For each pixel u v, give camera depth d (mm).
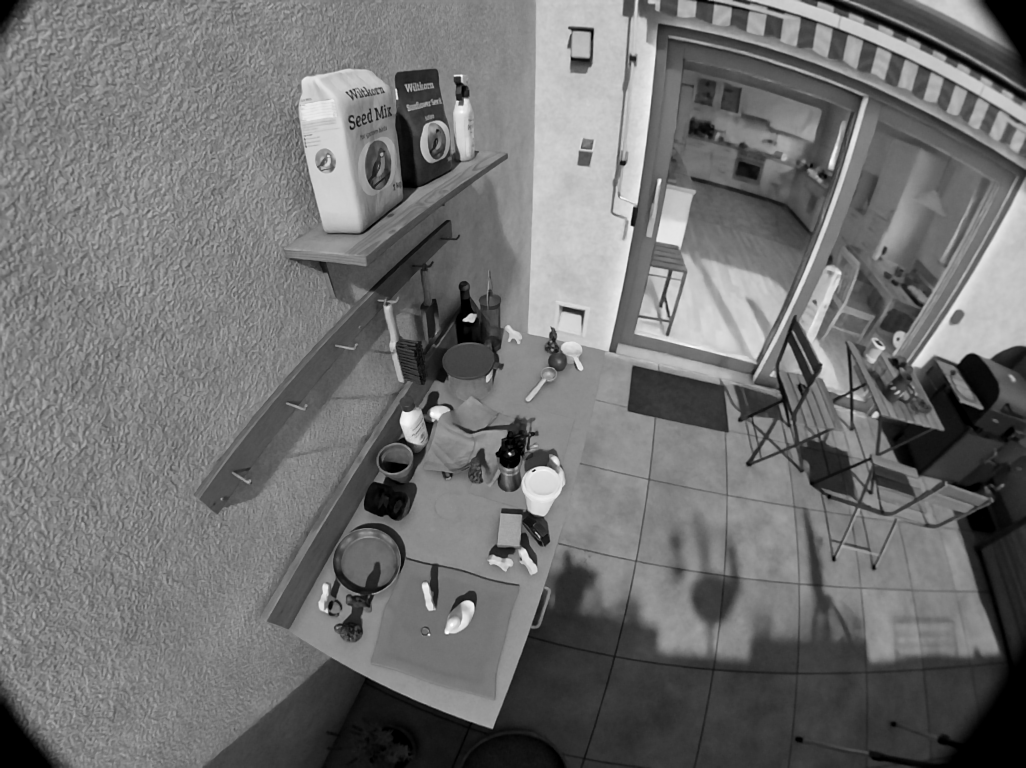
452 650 672
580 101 1634
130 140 259
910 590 1128
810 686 966
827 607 1226
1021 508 1004
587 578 1556
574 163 1885
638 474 1955
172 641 389
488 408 1180
